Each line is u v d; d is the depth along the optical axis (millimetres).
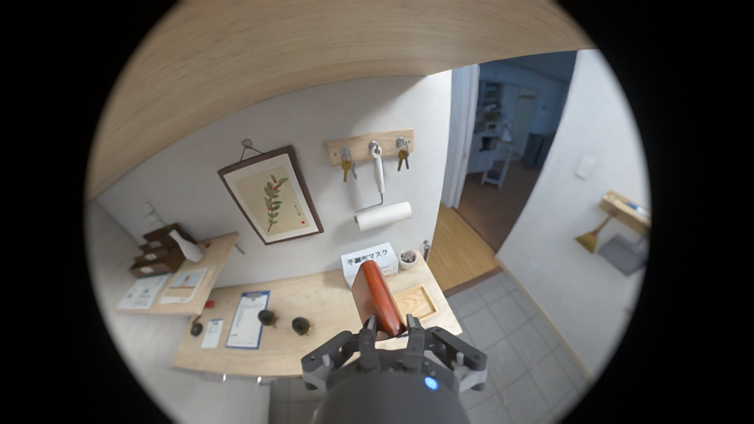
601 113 339
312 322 461
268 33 60
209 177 312
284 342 405
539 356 641
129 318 227
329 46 102
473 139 2485
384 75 263
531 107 2926
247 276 568
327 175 394
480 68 2038
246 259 508
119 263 247
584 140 465
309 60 124
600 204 444
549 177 738
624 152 289
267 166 327
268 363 348
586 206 528
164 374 252
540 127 2994
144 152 162
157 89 54
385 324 147
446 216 2083
